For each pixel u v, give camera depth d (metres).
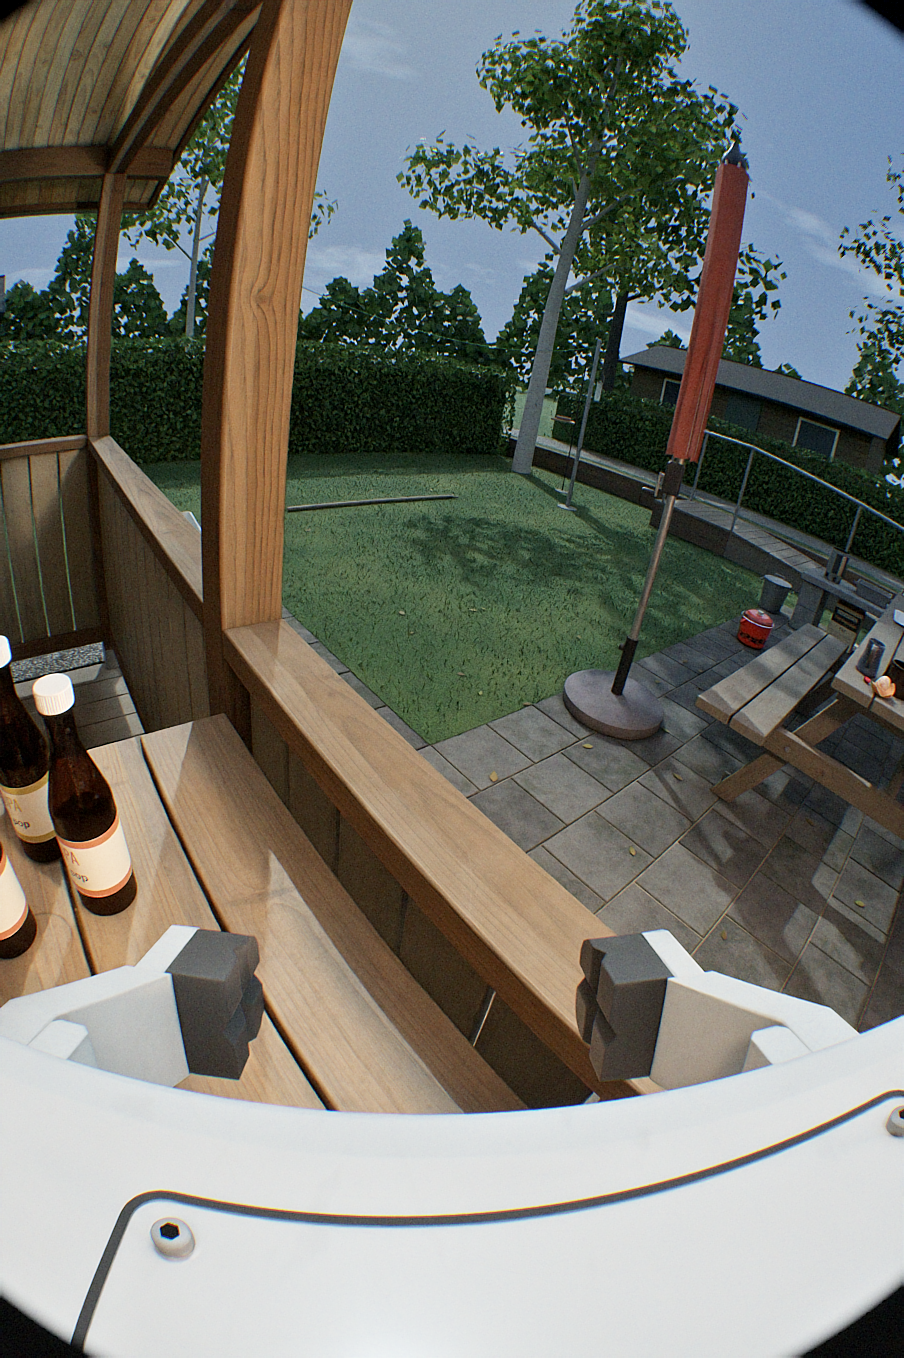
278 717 0.597
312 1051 0.381
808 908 1.640
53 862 0.470
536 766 2.174
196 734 0.689
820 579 3.888
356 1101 0.351
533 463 8.842
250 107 0.432
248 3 0.517
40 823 0.444
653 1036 0.070
